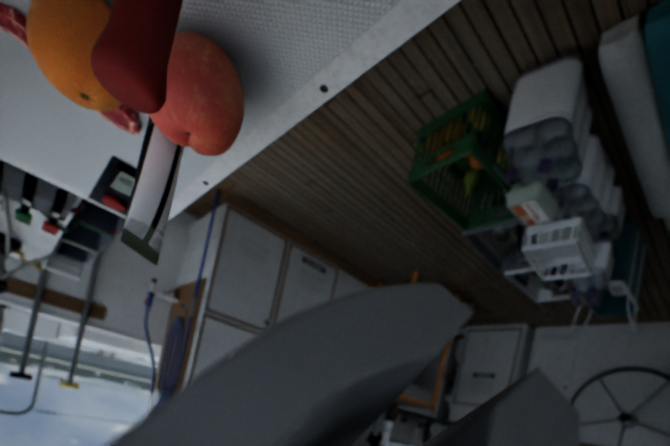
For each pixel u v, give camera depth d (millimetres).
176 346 2122
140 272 2394
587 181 1265
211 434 58
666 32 899
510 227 1812
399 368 77
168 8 227
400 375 82
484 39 1078
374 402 93
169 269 2500
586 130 1171
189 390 60
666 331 2586
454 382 3583
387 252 2470
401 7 270
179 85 304
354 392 77
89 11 288
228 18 303
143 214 383
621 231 1657
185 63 300
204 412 59
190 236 2490
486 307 3032
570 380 2972
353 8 276
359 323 77
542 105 1068
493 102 1255
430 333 84
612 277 1646
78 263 1512
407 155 1584
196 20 310
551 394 91
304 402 64
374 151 1602
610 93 1074
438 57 1156
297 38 307
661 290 2209
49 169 604
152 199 386
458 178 1596
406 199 1878
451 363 3777
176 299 2386
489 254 1875
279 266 2400
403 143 1524
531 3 970
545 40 1047
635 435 2617
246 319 2304
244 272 2255
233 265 2206
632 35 933
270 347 67
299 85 350
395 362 75
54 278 2123
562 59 1050
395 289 88
